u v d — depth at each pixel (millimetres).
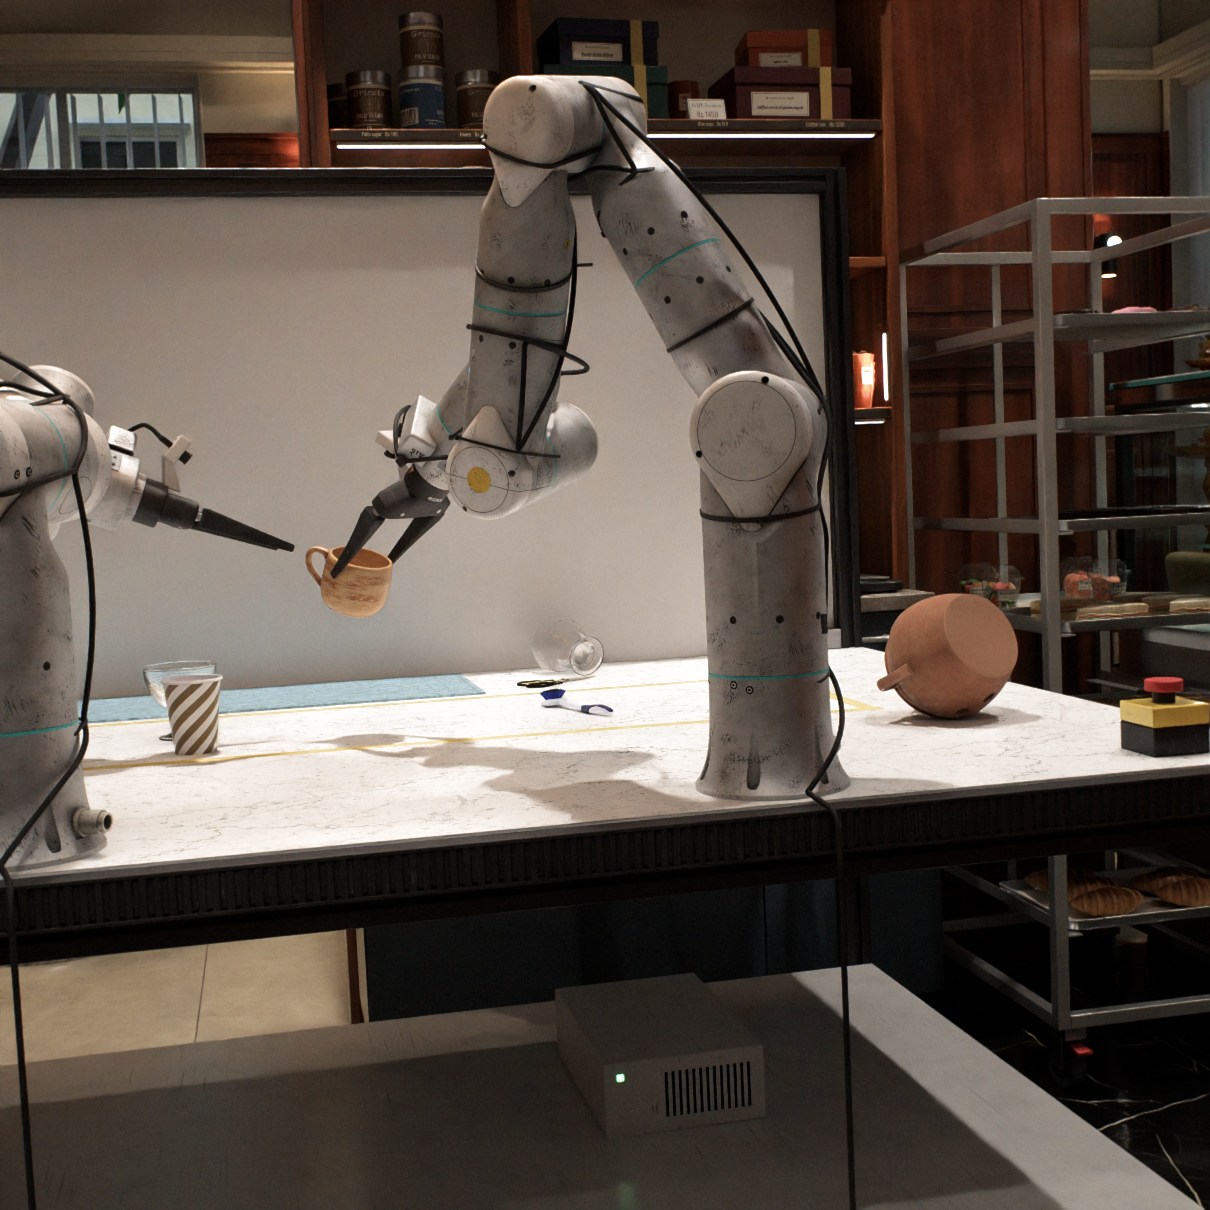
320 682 2733
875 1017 2635
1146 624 2840
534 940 2952
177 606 2673
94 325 2617
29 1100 2437
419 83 2984
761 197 2854
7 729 1417
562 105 1610
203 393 2662
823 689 1603
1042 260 2737
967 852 1608
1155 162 7822
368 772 1831
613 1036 2297
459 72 3045
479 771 1805
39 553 1429
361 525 1997
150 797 1737
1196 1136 2668
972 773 1660
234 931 1451
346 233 2698
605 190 1666
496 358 1730
